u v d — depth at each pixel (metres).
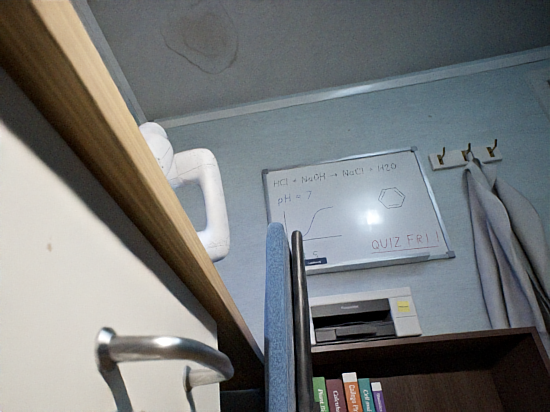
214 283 0.336
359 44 1.738
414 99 1.822
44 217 0.129
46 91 0.131
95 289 0.159
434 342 1.059
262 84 1.919
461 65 1.857
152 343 0.158
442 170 1.629
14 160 0.117
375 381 1.288
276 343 0.487
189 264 0.280
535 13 1.655
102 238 0.171
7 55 0.118
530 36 1.755
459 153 1.627
